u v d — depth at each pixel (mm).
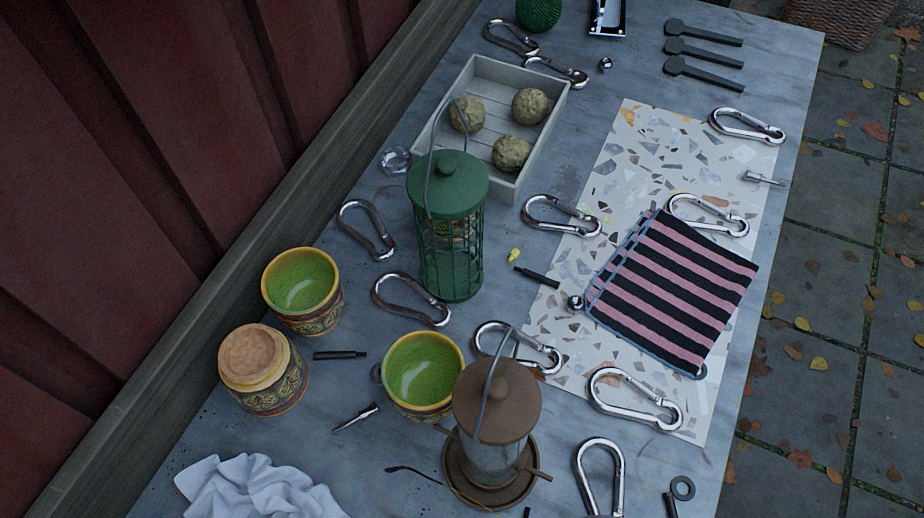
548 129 933
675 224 856
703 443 709
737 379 751
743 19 1100
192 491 684
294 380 709
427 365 741
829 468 1505
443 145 946
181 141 593
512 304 808
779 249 1839
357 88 849
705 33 1070
